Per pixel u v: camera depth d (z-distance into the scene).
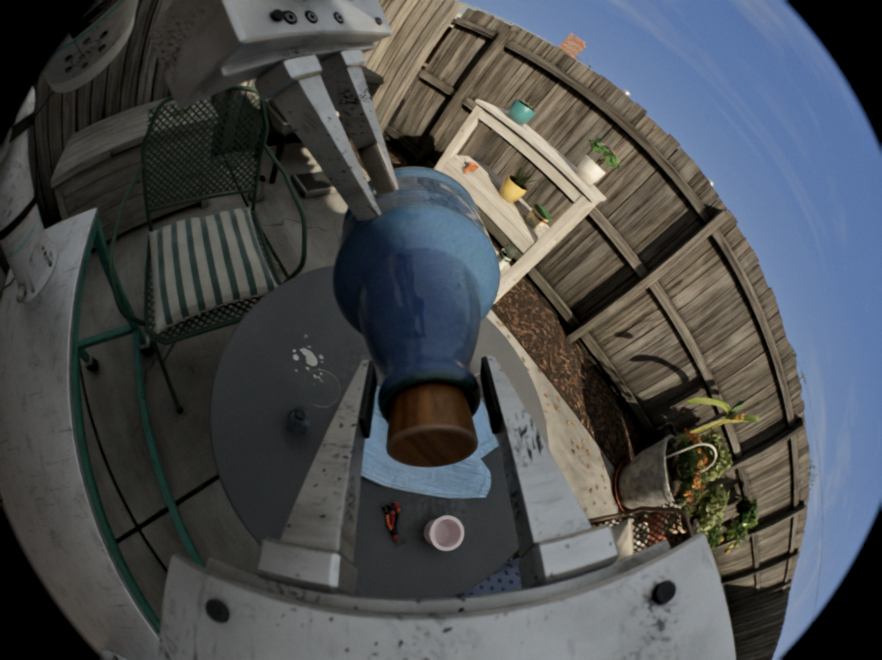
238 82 0.065
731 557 1.515
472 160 1.425
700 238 1.301
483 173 1.385
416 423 0.106
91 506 0.123
